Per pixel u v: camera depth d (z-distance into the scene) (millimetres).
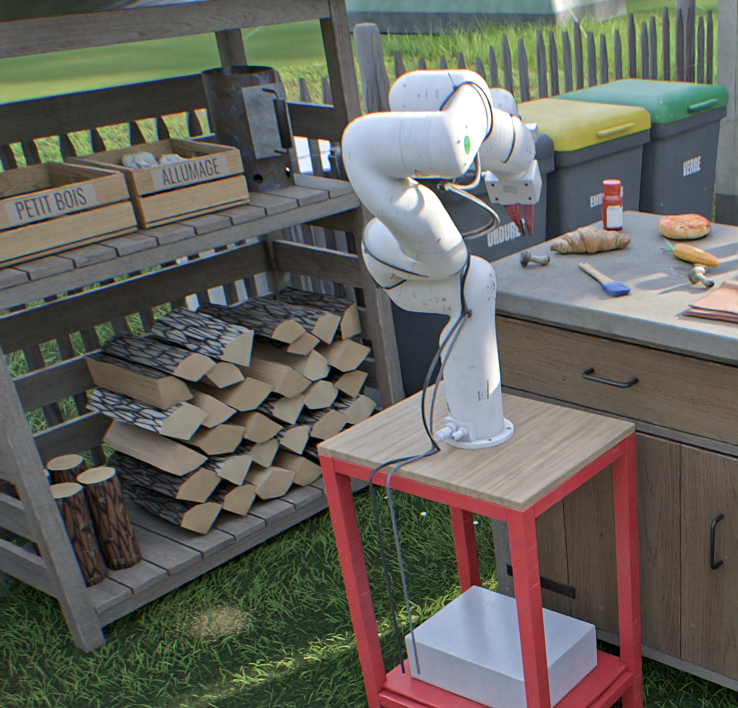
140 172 2402
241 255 3088
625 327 1916
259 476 2932
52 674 2495
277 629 2632
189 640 2599
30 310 2645
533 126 1965
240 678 2469
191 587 2799
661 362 1948
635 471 2013
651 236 2338
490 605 2249
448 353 1745
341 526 1987
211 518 2818
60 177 2479
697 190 4060
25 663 2533
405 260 1658
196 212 2540
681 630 2238
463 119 1493
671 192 3907
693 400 1947
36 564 2515
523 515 1732
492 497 1745
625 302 1969
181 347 2819
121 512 2627
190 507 2772
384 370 3108
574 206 3475
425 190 1576
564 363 2077
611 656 2262
